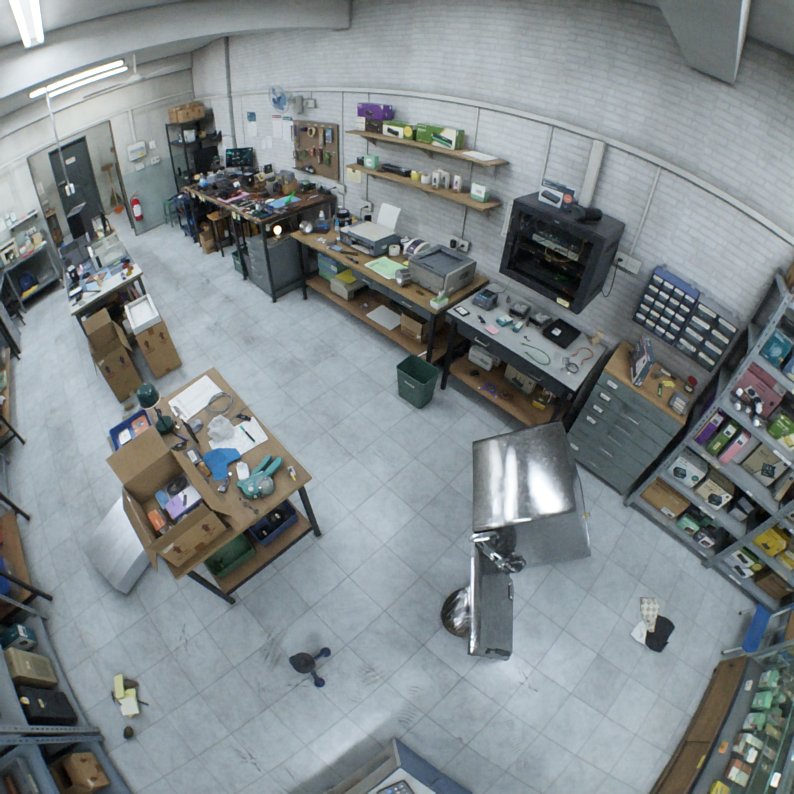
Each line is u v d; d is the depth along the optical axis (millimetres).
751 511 1720
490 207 2344
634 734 1348
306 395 3023
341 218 3390
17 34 619
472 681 1701
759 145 1008
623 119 1499
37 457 2369
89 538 1878
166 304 3831
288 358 3293
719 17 386
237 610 1896
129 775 1011
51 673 1192
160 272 4329
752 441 1585
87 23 918
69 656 1418
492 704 1602
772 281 1308
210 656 1677
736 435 1611
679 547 2195
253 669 1669
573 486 1626
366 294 3629
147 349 2824
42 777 552
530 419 2704
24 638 1217
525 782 1245
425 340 3207
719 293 1640
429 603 2020
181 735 1299
